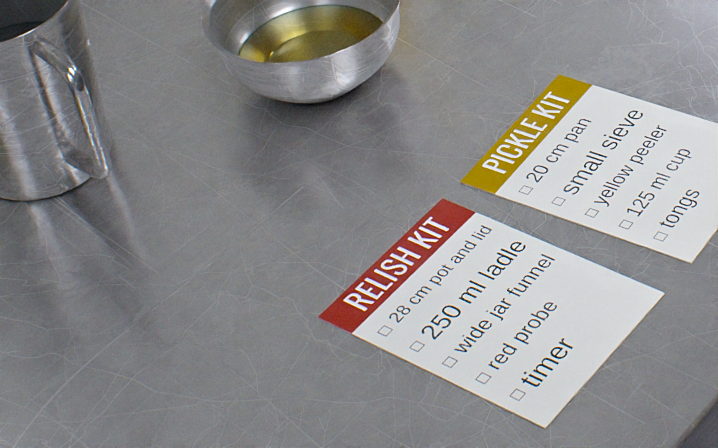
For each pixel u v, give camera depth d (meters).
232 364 1.027
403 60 1.218
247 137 1.173
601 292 1.041
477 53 1.216
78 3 1.114
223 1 1.207
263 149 1.163
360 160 1.147
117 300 1.073
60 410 1.013
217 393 1.012
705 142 1.128
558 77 1.188
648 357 1.003
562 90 1.178
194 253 1.097
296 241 1.097
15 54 1.081
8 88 1.092
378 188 1.126
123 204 1.136
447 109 1.176
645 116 1.151
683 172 1.110
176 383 1.020
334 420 0.989
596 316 1.027
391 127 1.168
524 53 1.212
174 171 1.155
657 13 1.231
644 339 1.013
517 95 1.180
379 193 1.122
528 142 1.143
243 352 1.033
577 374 0.997
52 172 1.136
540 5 1.249
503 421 0.978
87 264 1.098
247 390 1.011
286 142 1.166
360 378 1.010
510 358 1.010
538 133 1.149
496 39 1.226
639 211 1.088
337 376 1.013
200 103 1.203
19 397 1.023
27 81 1.094
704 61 1.189
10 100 1.097
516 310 1.036
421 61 1.215
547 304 1.038
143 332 1.052
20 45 1.079
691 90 1.168
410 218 1.103
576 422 0.973
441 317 1.038
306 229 1.104
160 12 1.283
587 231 1.081
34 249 1.113
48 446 0.994
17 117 1.105
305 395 1.005
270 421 0.993
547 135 1.146
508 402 0.986
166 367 1.030
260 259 1.088
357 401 0.998
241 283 1.074
